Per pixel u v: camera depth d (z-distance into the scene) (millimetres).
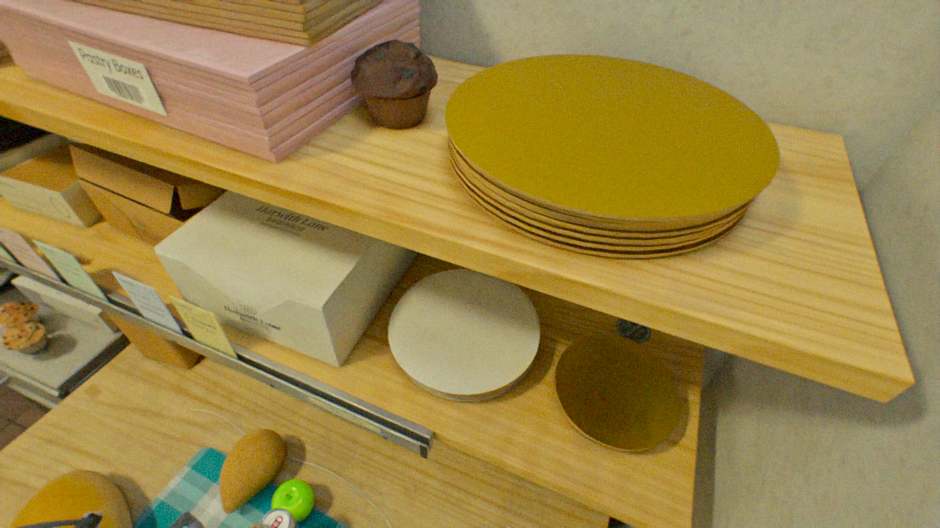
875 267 320
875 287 307
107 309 715
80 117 436
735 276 311
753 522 469
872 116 434
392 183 376
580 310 704
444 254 343
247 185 386
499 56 534
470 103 377
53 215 811
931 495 286
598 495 516
